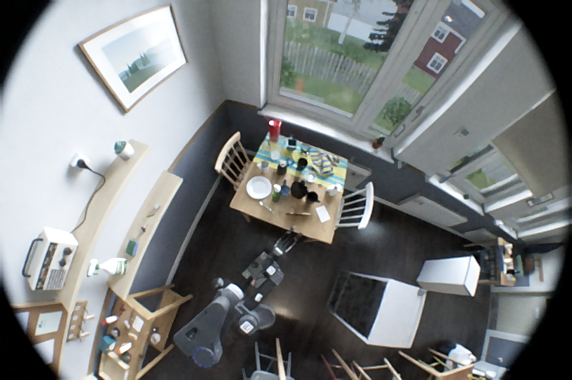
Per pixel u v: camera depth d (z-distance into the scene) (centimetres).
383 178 156.7
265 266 69.6
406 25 47.8
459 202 125.5
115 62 35.5
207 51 83.9
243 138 188.2
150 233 76.0
